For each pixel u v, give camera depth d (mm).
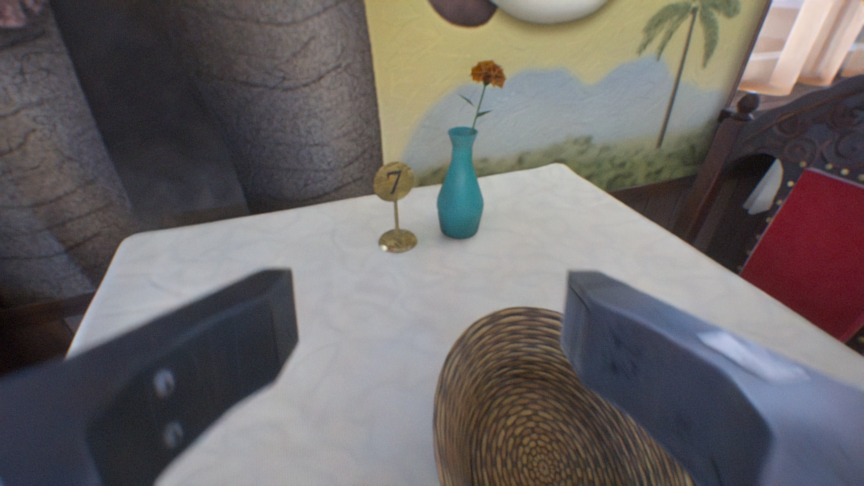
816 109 556
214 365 91
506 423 358
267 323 103
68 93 570
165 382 78
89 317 469
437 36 697
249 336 99
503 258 570
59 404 63
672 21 838
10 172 596
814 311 573
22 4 509
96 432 61
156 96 607
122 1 538
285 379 405
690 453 80
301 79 661
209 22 581
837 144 540
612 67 848
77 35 541
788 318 459
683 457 82
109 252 703
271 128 685
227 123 659
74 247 680
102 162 628
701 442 78
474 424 357
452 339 446
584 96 862
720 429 72
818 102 551
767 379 70
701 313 476
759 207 1096
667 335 84
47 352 760
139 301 501
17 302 696
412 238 598
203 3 568
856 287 529
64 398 64
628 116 932
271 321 105
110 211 669
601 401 354
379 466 333
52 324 735
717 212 1248
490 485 315
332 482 323
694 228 744
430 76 729
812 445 56
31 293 696
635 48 842
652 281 525
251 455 341
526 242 603
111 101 592
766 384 68
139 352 77
